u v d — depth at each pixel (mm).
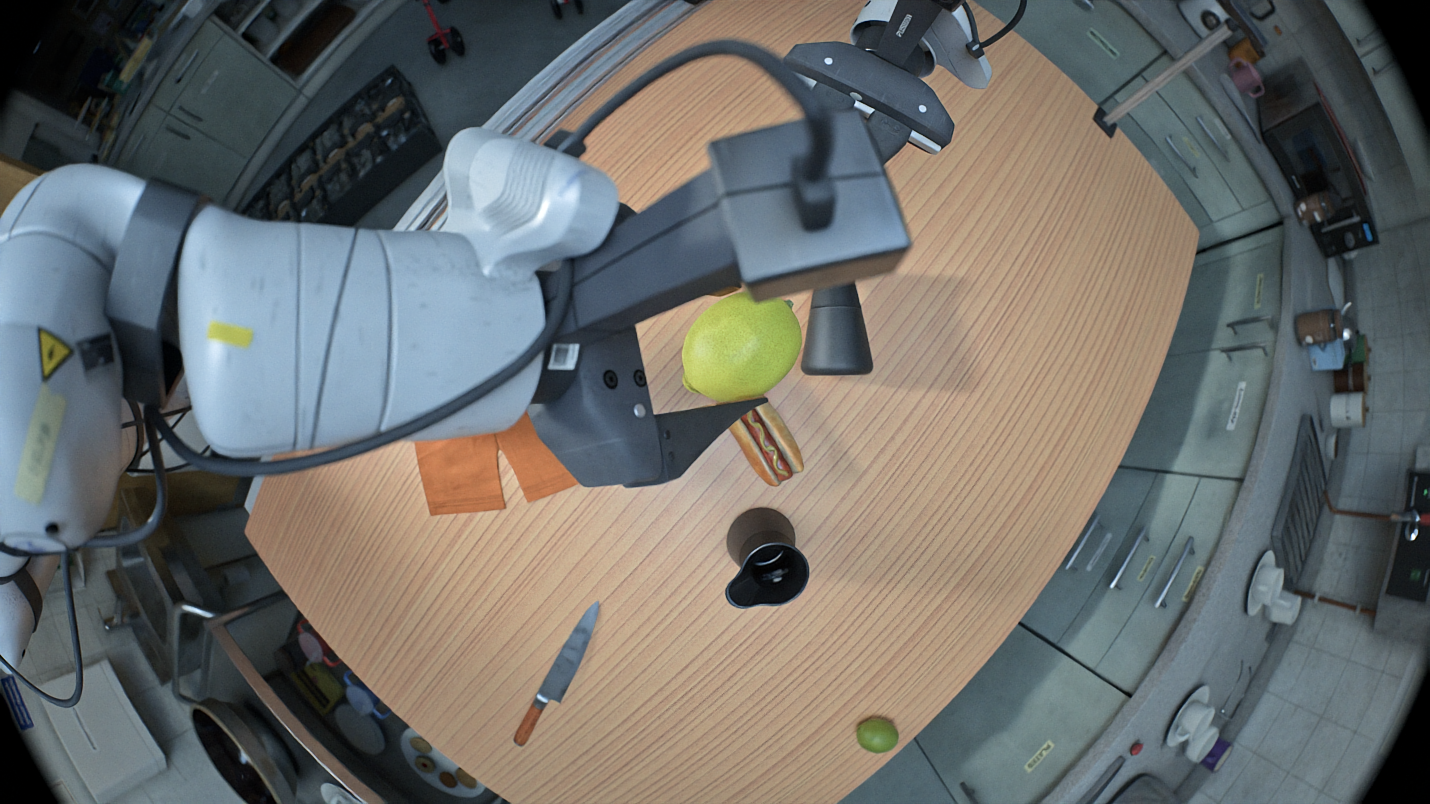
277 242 81
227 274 68
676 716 622
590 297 141
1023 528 631
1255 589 442
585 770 617
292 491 633
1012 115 656
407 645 625
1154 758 449
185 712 450
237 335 70
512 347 138
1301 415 472
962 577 629
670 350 641
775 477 594
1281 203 510
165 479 77
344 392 98
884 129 292
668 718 622
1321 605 336
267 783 366
